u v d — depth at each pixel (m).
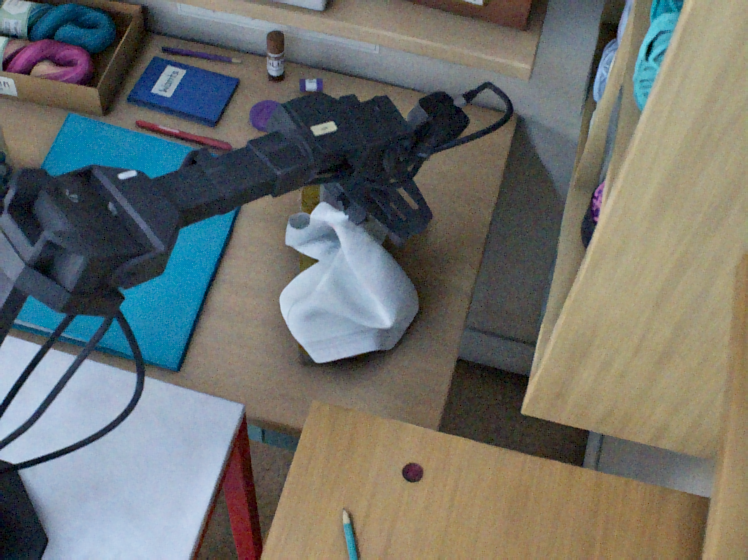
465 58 1.052
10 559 0.916
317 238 1.286
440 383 1.257
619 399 0.926
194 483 0.979
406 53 1.461
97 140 1.382
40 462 0.889
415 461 1.001
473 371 2.119
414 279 1.333
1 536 0.927
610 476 1.002
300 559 0.942
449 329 1.297
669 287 0.766
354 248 1.170
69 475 0.974
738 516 0.514
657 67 0.742
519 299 1.909
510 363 2.094
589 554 0.958
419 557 0.950
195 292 1.293
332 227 1.182
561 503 0.985
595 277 0.781
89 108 1.436
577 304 0.817
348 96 0.914
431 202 1.398
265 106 1.453
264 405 1.229
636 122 0.797
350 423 1.018
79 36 1.457
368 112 0.921
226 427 1.012
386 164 0.951
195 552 0.966
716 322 0.787
